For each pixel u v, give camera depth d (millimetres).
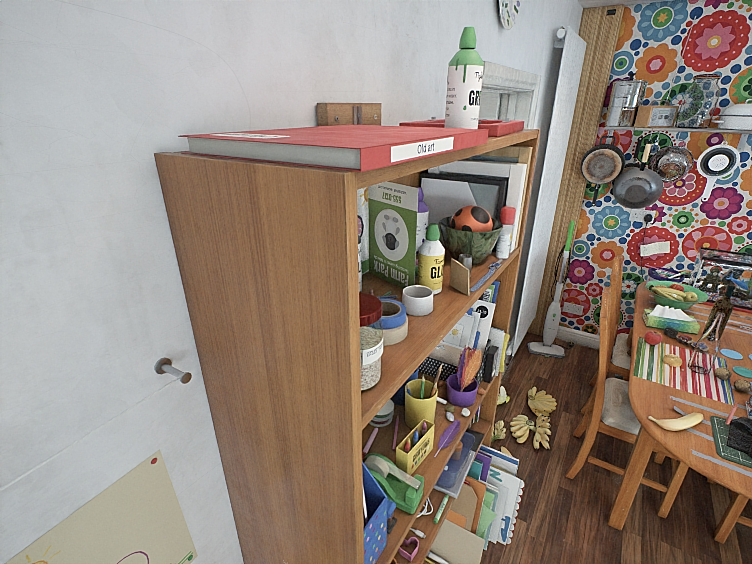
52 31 383
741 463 1336
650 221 2792
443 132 535
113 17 422
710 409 1576
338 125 696
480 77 645
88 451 500
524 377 2960
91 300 465
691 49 2403
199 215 477
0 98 362
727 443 1409
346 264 383
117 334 499
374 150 361
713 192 2583
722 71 2367
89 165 433
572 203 2995
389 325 631
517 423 2442
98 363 487
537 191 2621
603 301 1868
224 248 474
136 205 484
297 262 417
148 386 551
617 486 2118
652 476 2175
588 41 2608
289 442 552
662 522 1936
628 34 2528
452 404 1078
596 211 2972
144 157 480
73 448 484
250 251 451
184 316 575
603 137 2606
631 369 1819
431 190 1057
